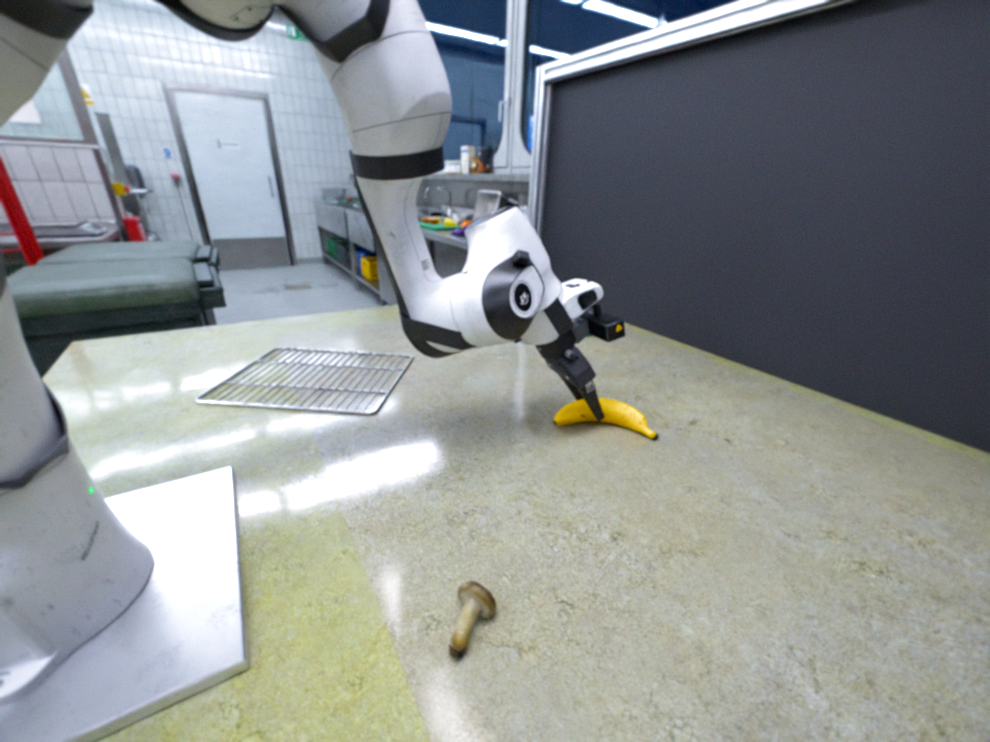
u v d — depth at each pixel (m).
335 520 0.481
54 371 0.813
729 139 0.876
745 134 0.848
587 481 0.557
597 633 0.368
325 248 6.375
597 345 1.034
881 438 0.678
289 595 0.393
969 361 0.646
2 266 0.257
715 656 0.353
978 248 0.615
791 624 0.381
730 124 0.868
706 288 0.985
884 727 0.309
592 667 0.342
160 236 5.324
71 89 2.501
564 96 1.240
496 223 0.486
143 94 4.767
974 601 0.408
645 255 1.111
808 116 0.755
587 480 0.559
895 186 0.677
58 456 0.317
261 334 1.037
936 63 0.613
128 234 2.823
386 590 0.400
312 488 0.530
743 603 0.399
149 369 0.834
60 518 0.318
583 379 0.598
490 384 0.816
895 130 0.664
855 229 0.731
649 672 0.340
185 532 0.440
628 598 0.400
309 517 0.484
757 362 0.920
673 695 0.325
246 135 5.390
